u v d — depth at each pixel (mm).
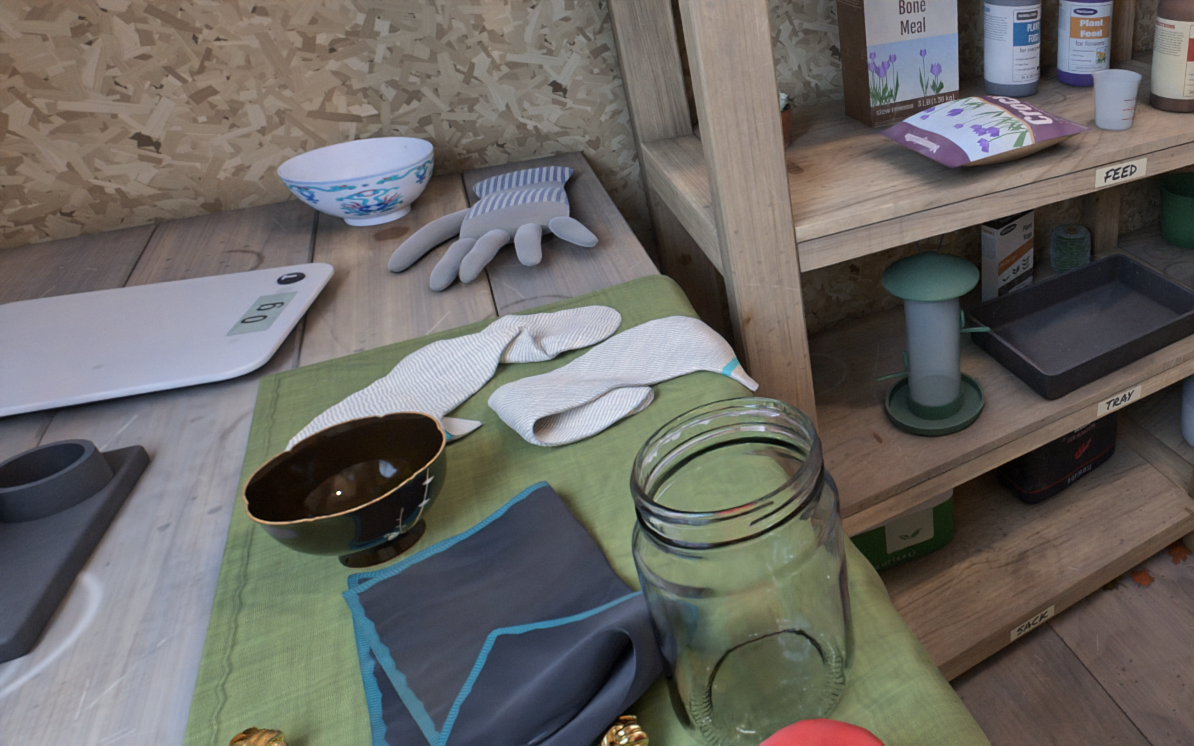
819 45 1119
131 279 689
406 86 866
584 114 978
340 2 810
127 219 777
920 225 869
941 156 873
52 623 392
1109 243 1567
